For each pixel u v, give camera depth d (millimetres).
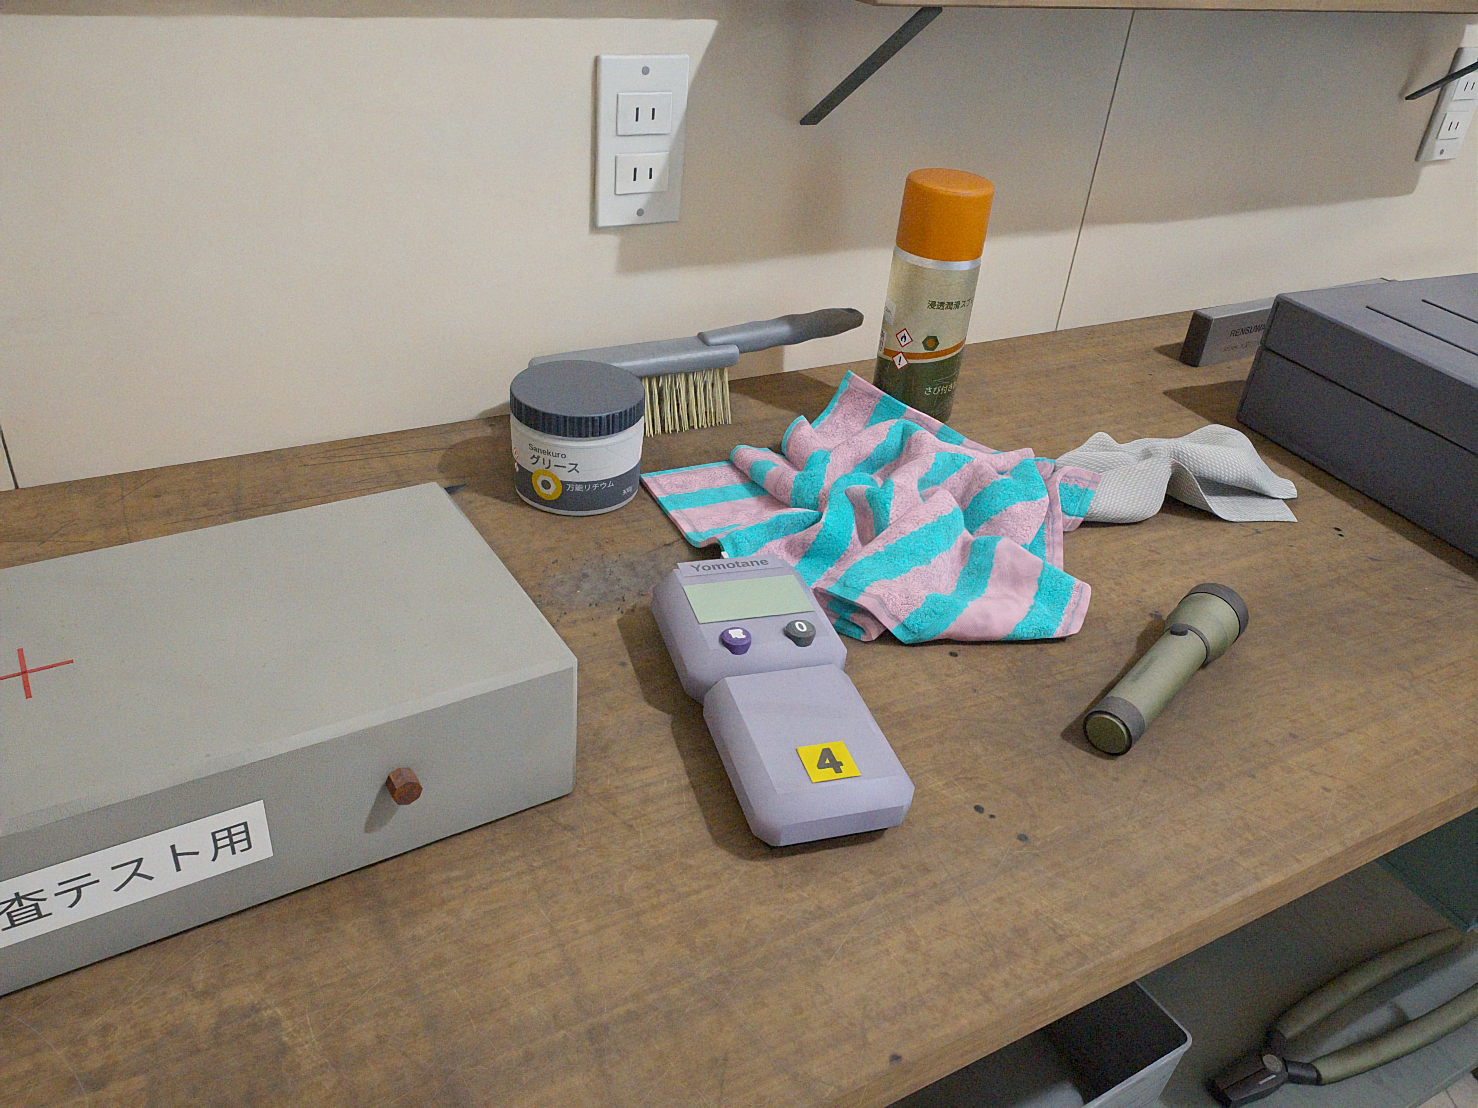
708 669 603
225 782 452
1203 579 783
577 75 804
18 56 647
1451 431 834
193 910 475
